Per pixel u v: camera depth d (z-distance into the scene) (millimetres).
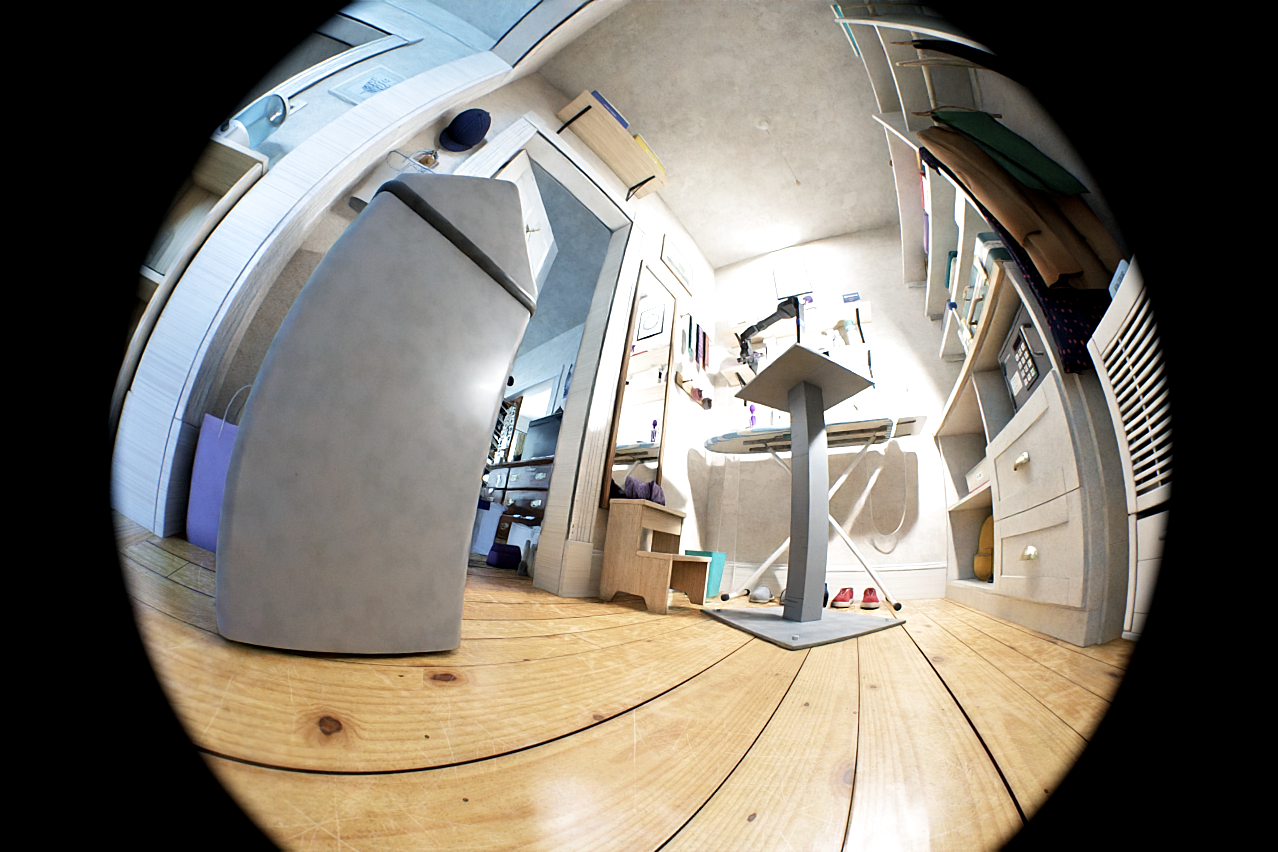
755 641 695
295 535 194
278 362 174
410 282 317
